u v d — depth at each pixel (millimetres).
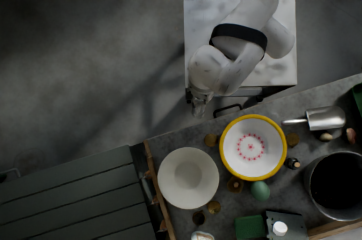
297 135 1229
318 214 1230
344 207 1180
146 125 2059
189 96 1776
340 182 1187
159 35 2070
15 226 1504
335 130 1235
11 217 1505
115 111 2067
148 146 1256
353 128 1233
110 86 2071
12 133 2082
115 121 2065
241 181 1226
